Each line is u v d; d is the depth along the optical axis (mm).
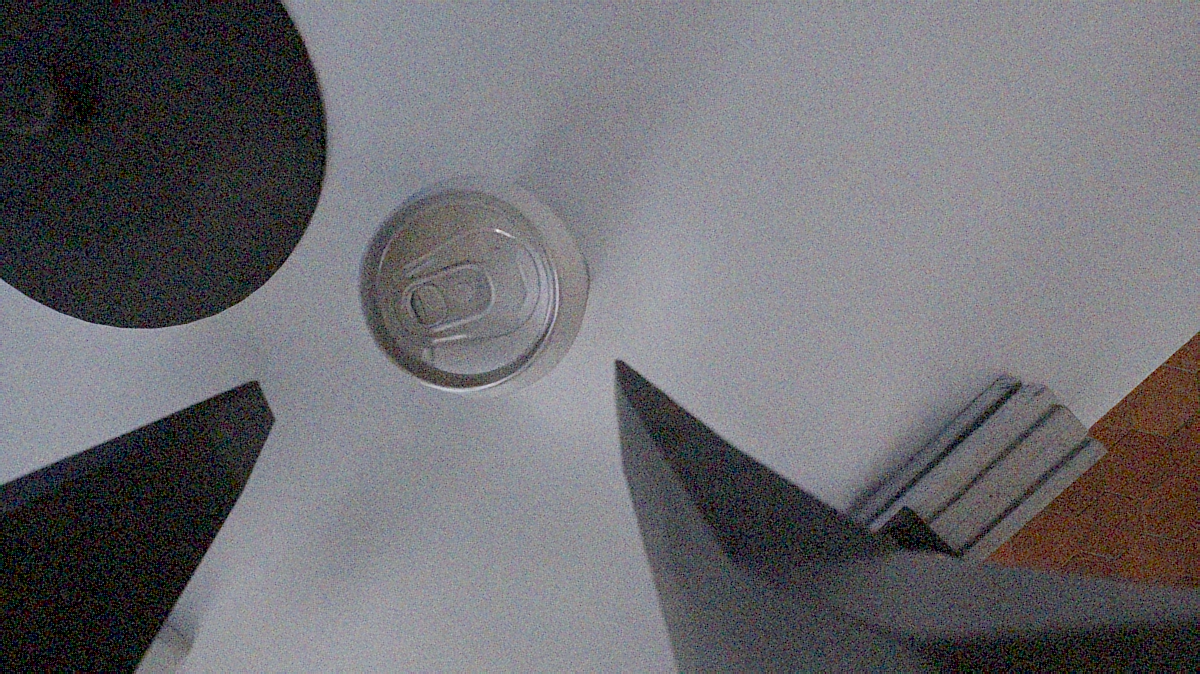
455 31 270
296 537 315
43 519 59
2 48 247
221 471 83
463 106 276
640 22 269
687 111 276
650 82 274
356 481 309
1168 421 1124
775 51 272
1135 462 1138
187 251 268
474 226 122
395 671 329
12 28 246
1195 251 289
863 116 277
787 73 274
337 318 293
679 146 279
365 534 314
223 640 325
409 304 124
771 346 297
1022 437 278
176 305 280
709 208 285
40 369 297
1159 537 1170
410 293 124
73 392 300
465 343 127
